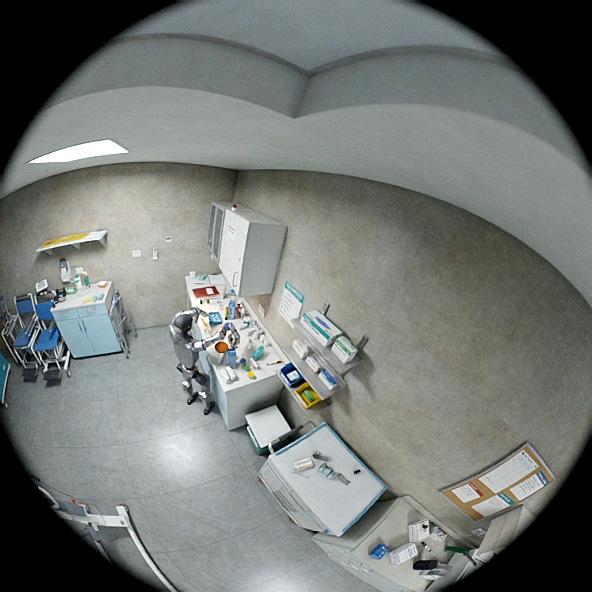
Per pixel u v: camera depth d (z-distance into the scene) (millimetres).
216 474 1232
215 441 1531
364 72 174
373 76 167
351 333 1051
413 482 696
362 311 978
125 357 1878
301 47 153
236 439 1627
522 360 362
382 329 892
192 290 2155
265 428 1399
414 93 136
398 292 806
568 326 185
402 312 799
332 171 934
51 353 1010
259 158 1027
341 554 486
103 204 1263
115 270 1753
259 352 1564
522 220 237
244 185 1959
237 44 134
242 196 2019
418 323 741
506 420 372
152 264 2077
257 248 1354
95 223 1296
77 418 870
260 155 921
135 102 166
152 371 1917
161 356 2159
